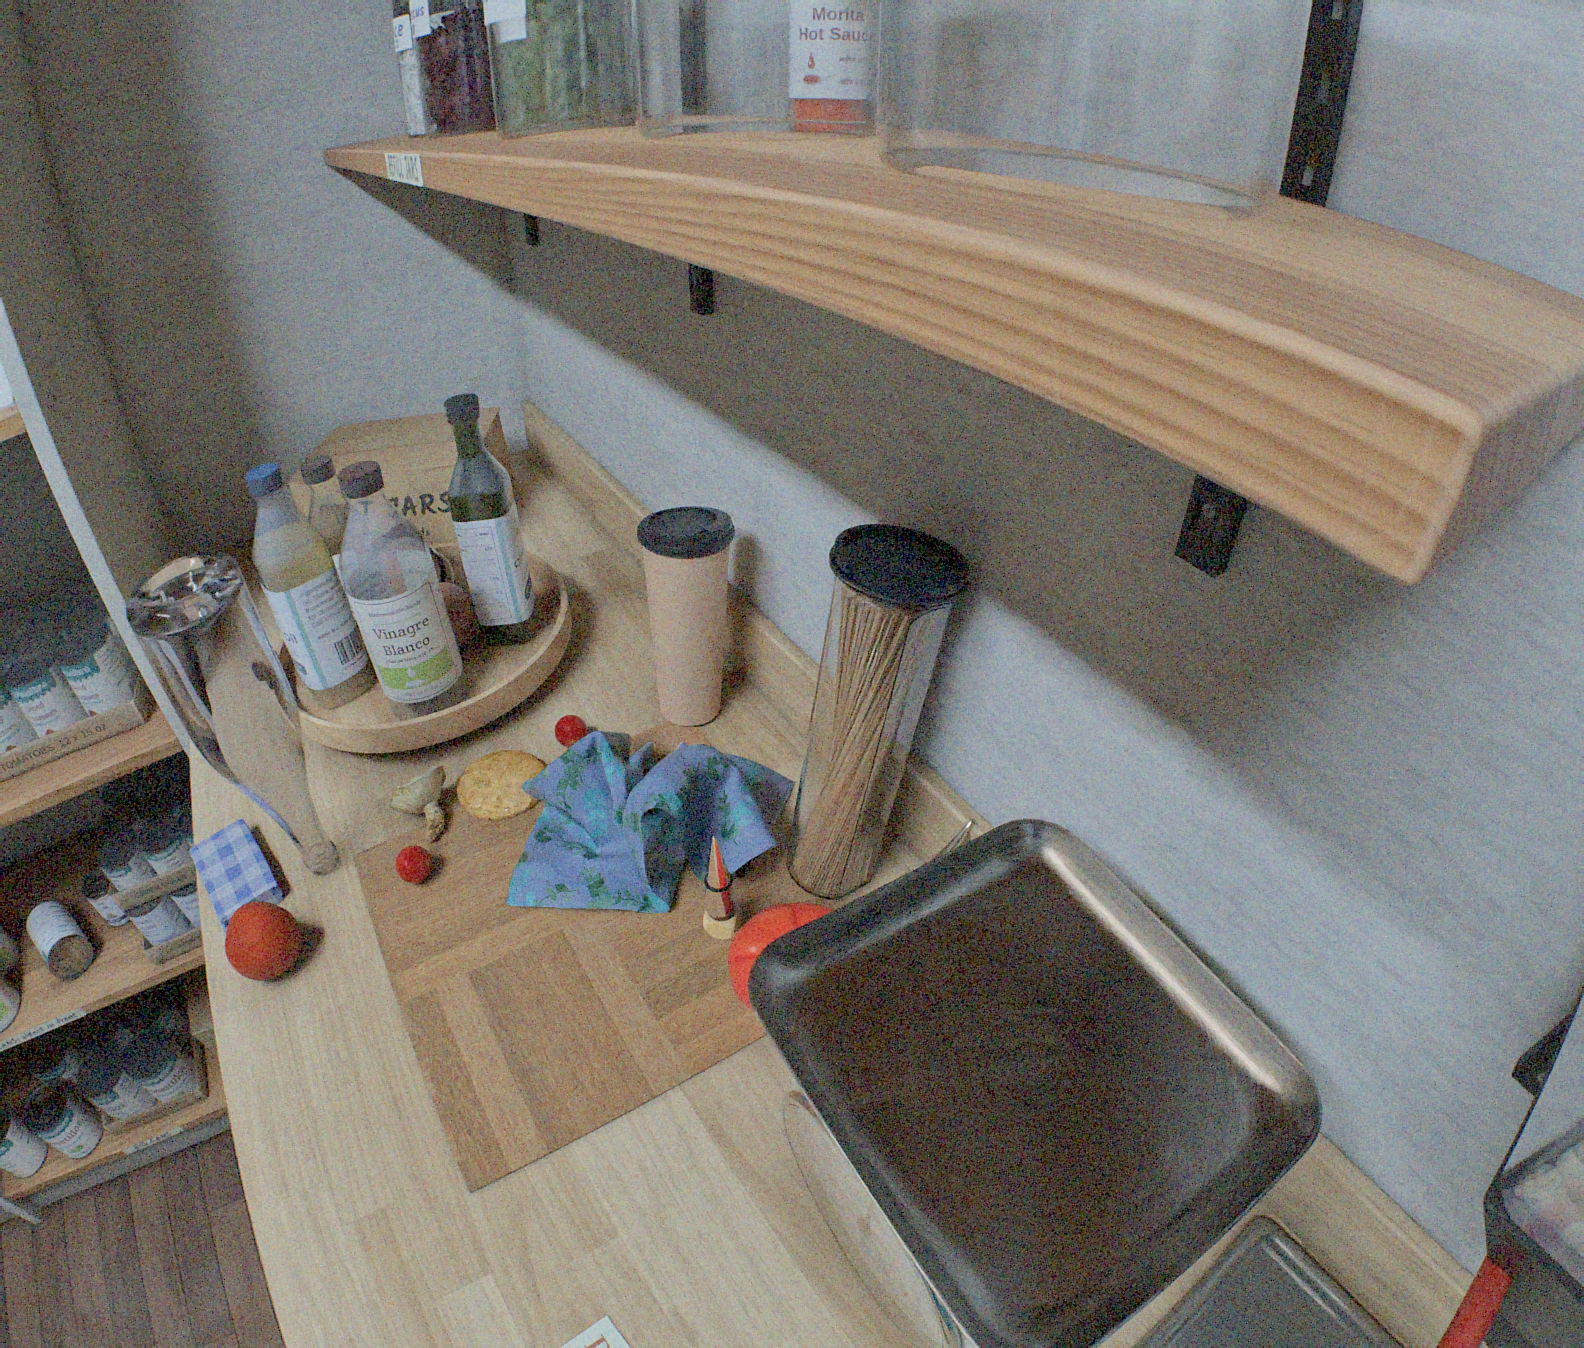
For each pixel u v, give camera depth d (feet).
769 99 1.659
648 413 2.886
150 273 2.732
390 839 2.222
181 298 2.876
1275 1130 0.972
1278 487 0.282
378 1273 1.329
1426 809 1.005
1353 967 1.189
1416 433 0.228
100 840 3.693
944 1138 1.013
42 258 2.037
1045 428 1.404
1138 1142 0.993
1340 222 0.661
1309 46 0.724
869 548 1.698
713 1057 1.769
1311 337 0.253
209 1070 3.925
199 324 2.987
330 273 3.238
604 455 3.456
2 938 2.954
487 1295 1.327
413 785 2.186
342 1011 1.798
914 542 1.760
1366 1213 1.203
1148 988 1.183
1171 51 0.905
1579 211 0.587
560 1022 1.819
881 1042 1.127
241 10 2.355
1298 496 0.276
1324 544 1.030
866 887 2.162
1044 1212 0.926
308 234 3.079
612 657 2.907
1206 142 0.932
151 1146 3.679
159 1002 3.837
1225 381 0.284
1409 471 0.235
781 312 1.956
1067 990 1.187
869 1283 1.330
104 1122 3.442
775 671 2.598
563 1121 1.629
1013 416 1.457
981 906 1.313
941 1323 0.980
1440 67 0.639
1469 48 0.602
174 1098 3.641
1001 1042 1.124
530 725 2.627
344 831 2.247
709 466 2.614
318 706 2.520
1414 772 1.009
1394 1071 1.155
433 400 3.887
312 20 2.551
